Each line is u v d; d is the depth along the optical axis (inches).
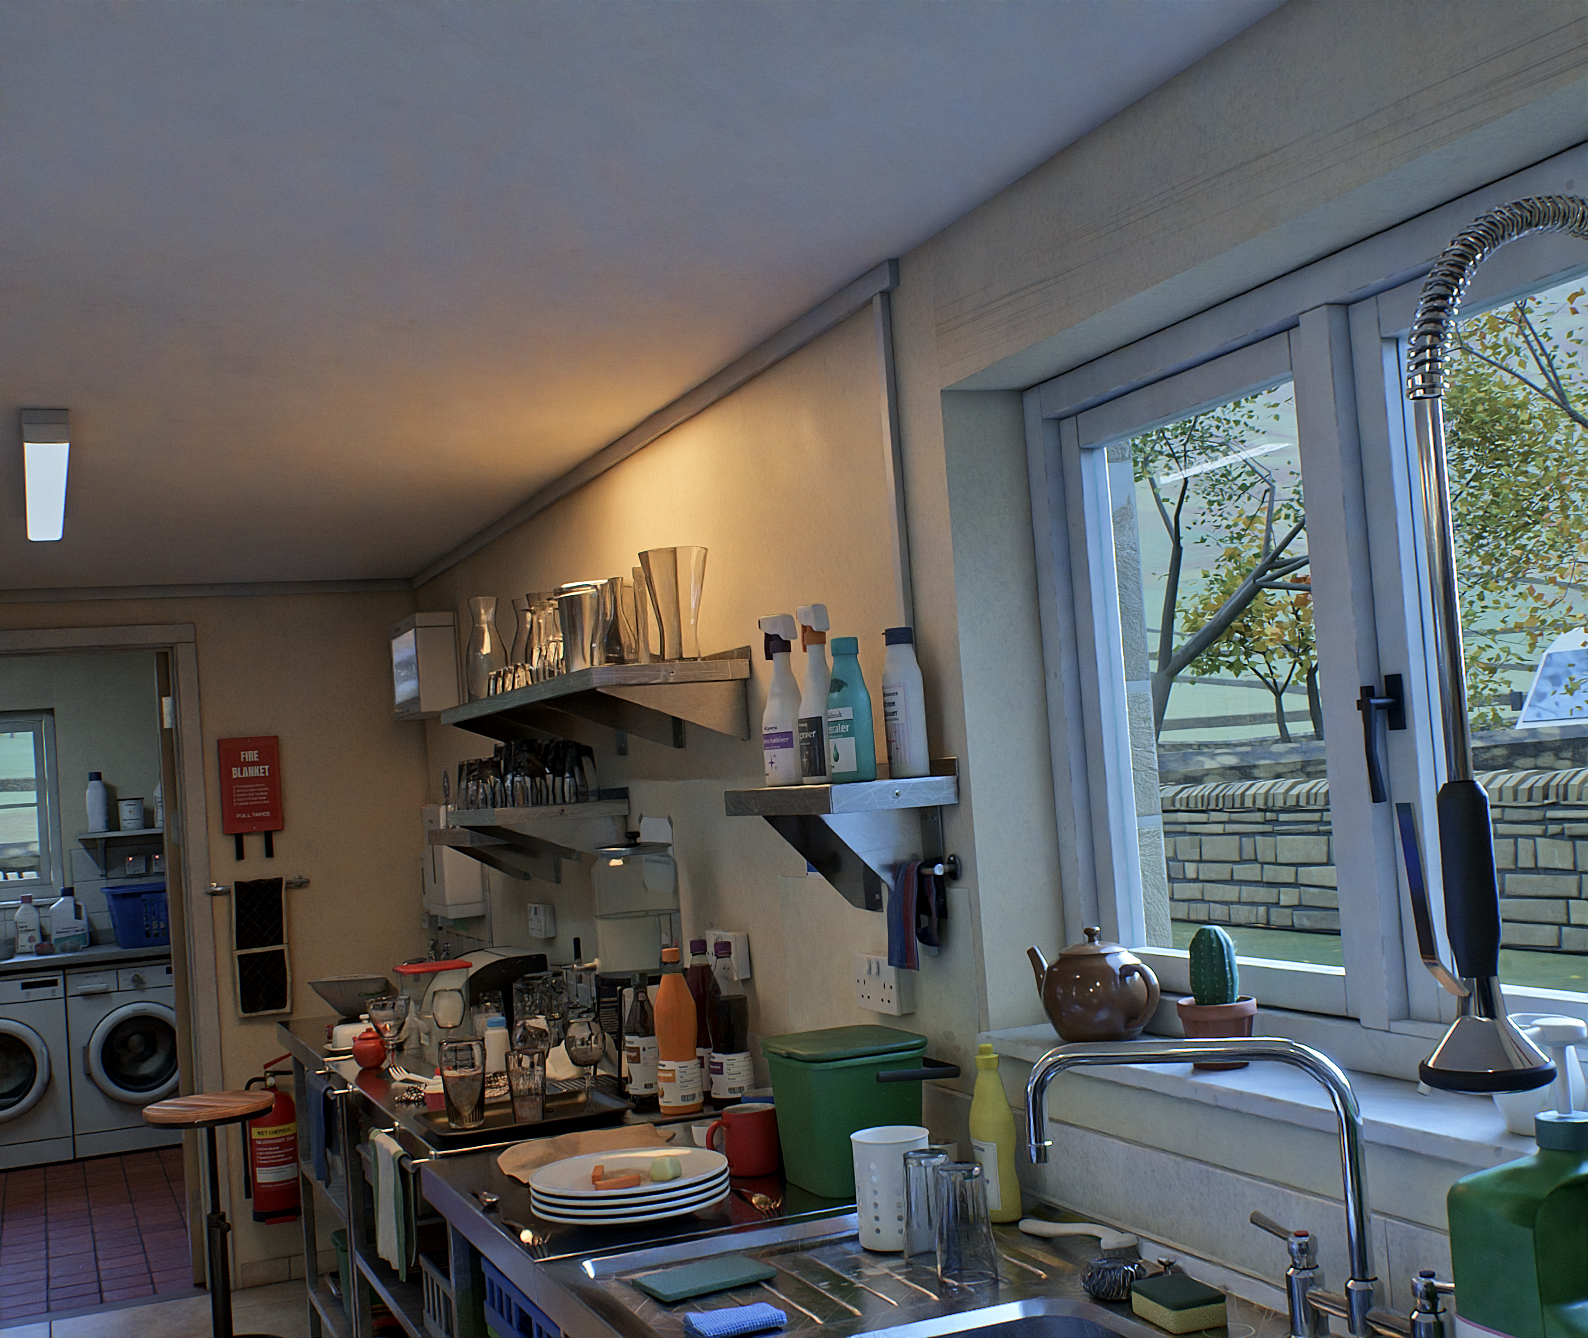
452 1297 117.43
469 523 197.25
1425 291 49.55
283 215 90.41
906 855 105.34
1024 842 102.56
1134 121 83.54
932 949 105.96
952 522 102.20
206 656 231.94
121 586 228.16
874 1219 90.82
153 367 118.86
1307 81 72.37
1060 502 102.59
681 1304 84.55
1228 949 84.27
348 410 136.22
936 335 102.50
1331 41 70.95
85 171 82.27
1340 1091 68.91
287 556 212.33
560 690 134.07
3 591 222.93
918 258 104.03
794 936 126.26
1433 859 77.50
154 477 157.11
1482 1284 57.57
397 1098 141.88
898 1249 90.41
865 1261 89.35
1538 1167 56.85
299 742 235.55
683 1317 82.48
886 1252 90.90
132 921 328.91
